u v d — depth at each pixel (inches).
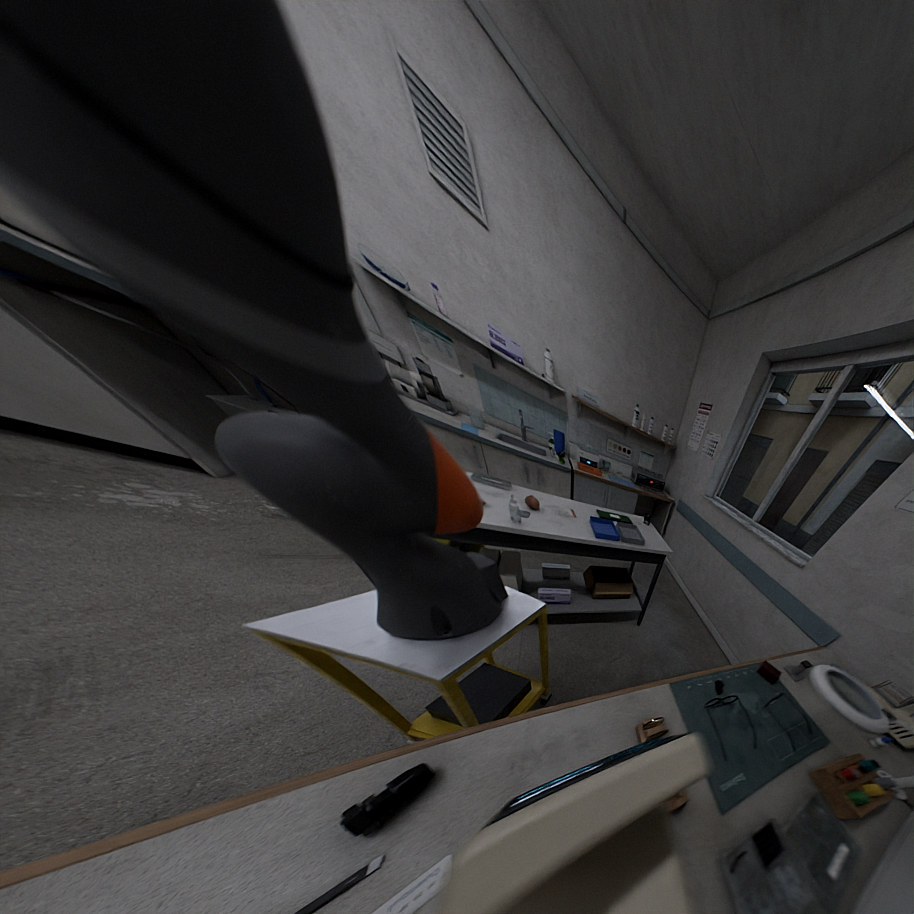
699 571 104.22
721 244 80.96
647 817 7.81
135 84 9.28
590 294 83.99
